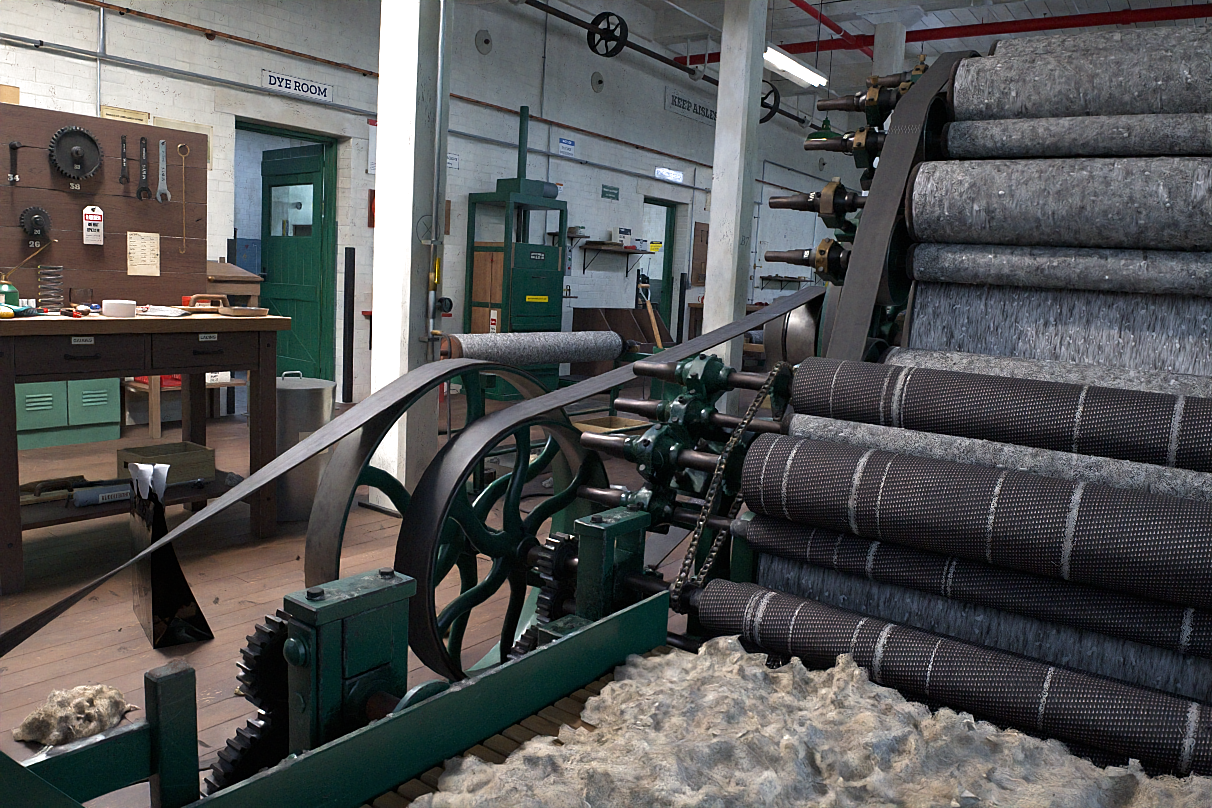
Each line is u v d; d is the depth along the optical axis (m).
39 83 4.917
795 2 7.676
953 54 2.512
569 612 1.692
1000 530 1.294
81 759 0.819
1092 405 1.379
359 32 6.649
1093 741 1.131
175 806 0.887
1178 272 1.798
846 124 14.322
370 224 6.958
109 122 3.316
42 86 4.932
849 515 1.441
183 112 5.638
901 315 9.953
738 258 6.088
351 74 6.646
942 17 9.142
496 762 1.070
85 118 3.243
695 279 11.107
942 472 1.374
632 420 5.980
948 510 1.340
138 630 2.508
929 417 1.530
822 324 2.649
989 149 2.206
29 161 3.106
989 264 2.029
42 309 2.830
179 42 5.548
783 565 1.618
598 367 9.077
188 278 3.666
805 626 1.370
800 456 1.504
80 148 3.209
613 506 1.788
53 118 3.151
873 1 8.170
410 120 3.654
